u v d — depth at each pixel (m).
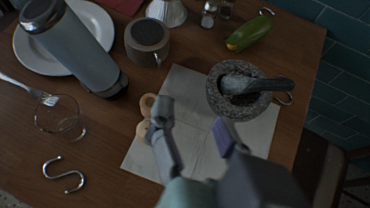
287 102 0.639
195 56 0.665
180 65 0.647
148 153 0.541
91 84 0.505
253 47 0.703
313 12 0.757
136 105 0.585
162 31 0.599
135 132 0.558
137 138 0.551
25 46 0.596
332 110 1.092
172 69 0.638
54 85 0.581
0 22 0.980
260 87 0.536
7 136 0.518
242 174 0.081
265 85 0.532
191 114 0.592
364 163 1.330
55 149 0.520
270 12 0.772
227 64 0.575
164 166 0.121
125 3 0.706
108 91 0.536
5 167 0.492
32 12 0.372
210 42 0.691
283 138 0.595
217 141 0.181
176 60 0.652
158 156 0.130
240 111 0.520
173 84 0.620
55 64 0.585
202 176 0.534
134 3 0.710
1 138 0.515
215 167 0.546
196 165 0.542
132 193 0.503
